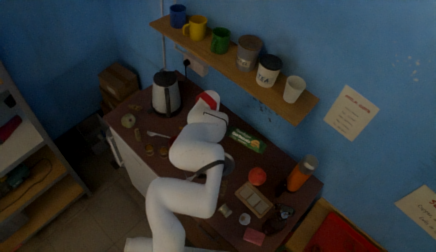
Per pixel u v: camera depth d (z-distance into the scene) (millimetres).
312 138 1163
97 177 2125
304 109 964
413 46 631
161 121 1399
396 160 892
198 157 662
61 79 1813
